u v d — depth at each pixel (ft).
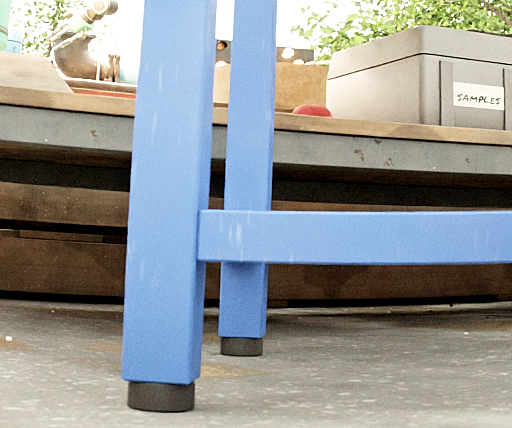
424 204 5.688
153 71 1.876
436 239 1.710
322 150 3.393
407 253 1.709
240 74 3.032
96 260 5.325
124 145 3.127
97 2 12.619
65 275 5.233
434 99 3.962
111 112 3.125
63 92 3.084
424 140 3.563
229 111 2.999
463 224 1.713
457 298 6.621
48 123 3.051
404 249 1.712
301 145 3.367
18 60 3.650
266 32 3.065
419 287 6.030
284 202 5.868
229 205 2.903
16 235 5.304
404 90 4.054
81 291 5.238
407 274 6.025
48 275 5.197
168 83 1.865
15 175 4.828
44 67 3.604
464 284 6.160
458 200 5.787
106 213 5.431
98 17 12.743
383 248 1.718
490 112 4.067
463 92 4.033
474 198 5.836
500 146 3.692
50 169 4.908
